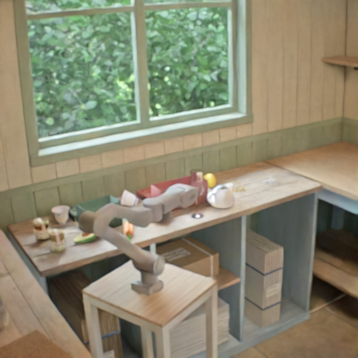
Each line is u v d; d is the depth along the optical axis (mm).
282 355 2682
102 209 1614
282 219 2992
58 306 2447
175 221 2321
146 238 2170
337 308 3067
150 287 1855
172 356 2555
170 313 1742
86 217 1591
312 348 2721
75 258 2018
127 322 2667
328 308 3074
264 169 2946
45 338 1462
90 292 1880
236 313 2685
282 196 2553
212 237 2733
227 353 2669
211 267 2598
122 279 1964
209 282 1925
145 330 2226
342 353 2659
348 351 2670
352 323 2910
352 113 3320
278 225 3034
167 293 1863
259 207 2471
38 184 2358
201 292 1862
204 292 1874
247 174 2873
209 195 2416
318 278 3410
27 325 1543
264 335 2796
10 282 1789
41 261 1998
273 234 3091
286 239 2997
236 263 2590
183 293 1860
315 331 2864
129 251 1752
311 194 2744
